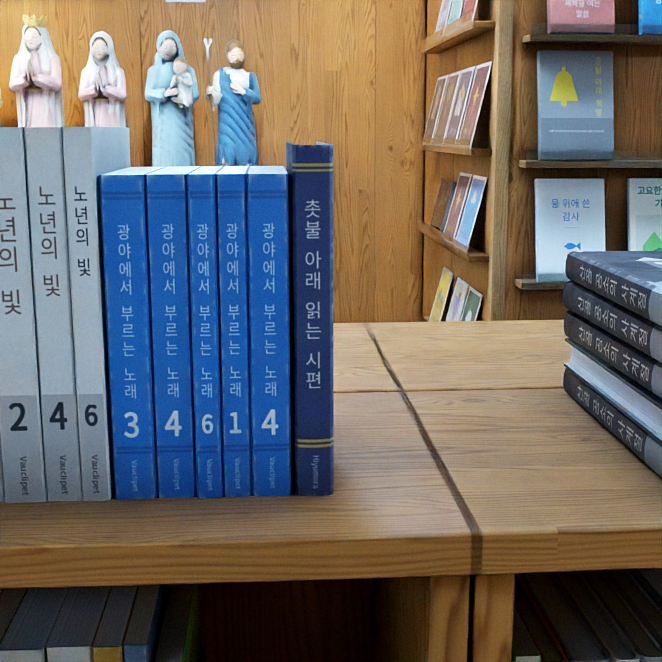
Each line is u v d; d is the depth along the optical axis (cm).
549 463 59.9
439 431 66.4
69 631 54.6
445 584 50.6
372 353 89.8
